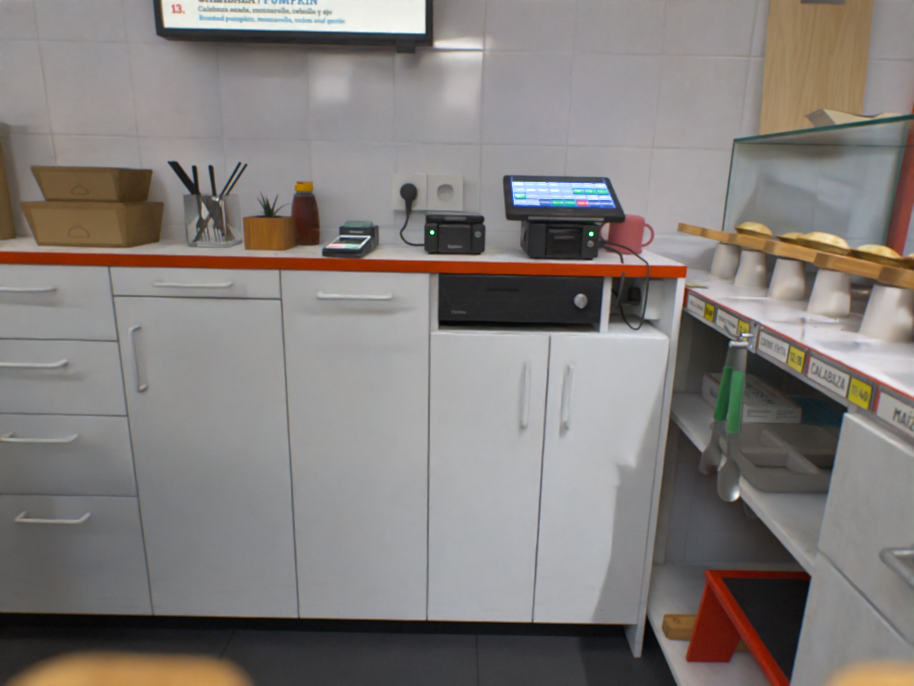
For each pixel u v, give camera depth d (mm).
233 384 1293
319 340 1268
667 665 1449
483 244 1306
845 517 707
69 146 1442
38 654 1441
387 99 1415
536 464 1340
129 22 1373
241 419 1313
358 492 1358
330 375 1287
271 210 1339
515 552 1397
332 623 1523
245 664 1425
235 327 1261
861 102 1381
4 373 1287
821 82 1375
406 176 1421
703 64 1394
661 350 1272
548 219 1235
